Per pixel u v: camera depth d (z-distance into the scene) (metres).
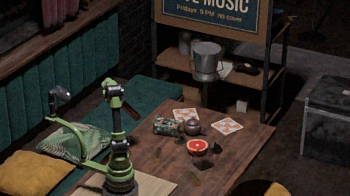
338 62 6.534
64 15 4.591
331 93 5.110
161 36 6.135
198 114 4.291
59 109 4.948
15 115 4.389
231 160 3.887
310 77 6.290
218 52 4.828
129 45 5.675
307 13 7.483
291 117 5.728
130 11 5.562
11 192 4.038
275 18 5.102
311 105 5.054
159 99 5.022
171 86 5.182
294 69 6.415
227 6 5.013
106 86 3.557
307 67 6.449
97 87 5.330
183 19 5.227
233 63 5.334
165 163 3.859
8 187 4.047
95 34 4.999
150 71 6.106
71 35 4.722
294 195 4.871
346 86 5.198
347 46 6.825
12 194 4.035
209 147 3.971
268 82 5.246
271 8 4.867
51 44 4.459
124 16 5.499
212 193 3.639
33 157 4.232
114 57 5.288
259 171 5.102
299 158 5.243
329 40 6.935
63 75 4.749
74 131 3.529
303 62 6.531
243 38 5.067
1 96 4.226
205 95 5.042
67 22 4.730
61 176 4.168
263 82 5.150
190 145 3.929
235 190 4.170
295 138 5.469
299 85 6.165
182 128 4.158
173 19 5.267
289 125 5.626
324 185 4.969
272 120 5.687
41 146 4.416
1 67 4.185
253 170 5.112
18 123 4.436
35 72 4.467
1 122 4.284
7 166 4.156
